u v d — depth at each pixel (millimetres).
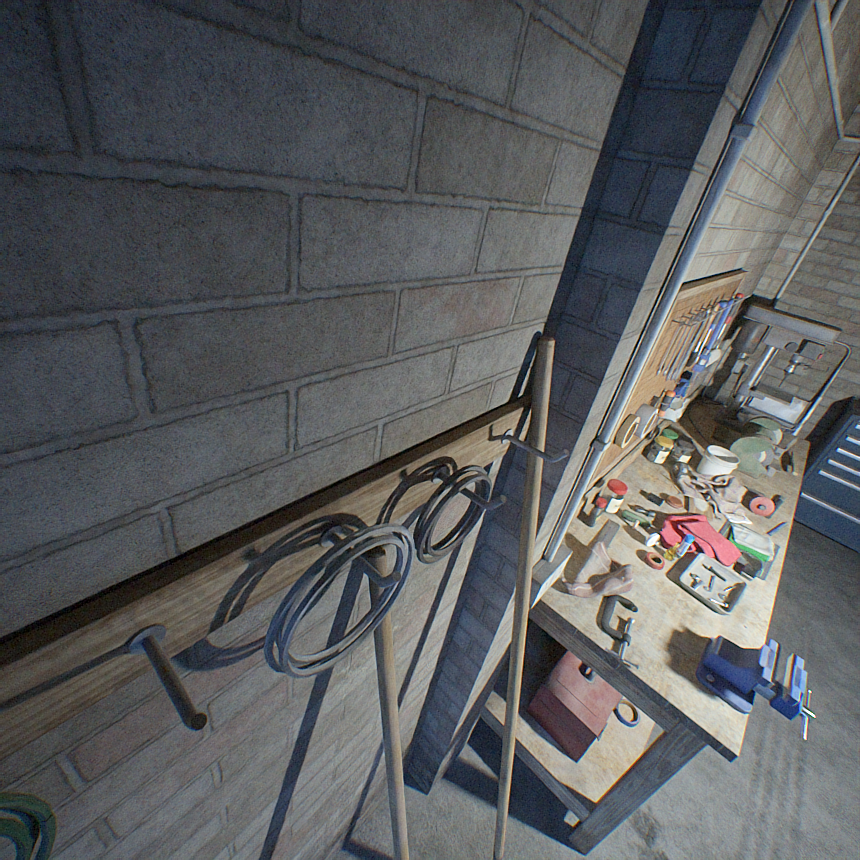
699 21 495
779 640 2410
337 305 366
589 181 574
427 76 327
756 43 499
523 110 420
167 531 348
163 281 262
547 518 864
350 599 635
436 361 511
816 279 3110
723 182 599
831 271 3047
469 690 1192
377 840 1438
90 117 207
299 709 683
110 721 400
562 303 690
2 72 182
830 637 2490
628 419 1356
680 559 1492
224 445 349
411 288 422
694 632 1247
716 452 1986
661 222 576
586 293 669
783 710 1044
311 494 458
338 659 518
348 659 732
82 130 207
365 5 272
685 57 512
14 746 311
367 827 1461
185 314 281
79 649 312
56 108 198
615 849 1524
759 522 1754
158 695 431
